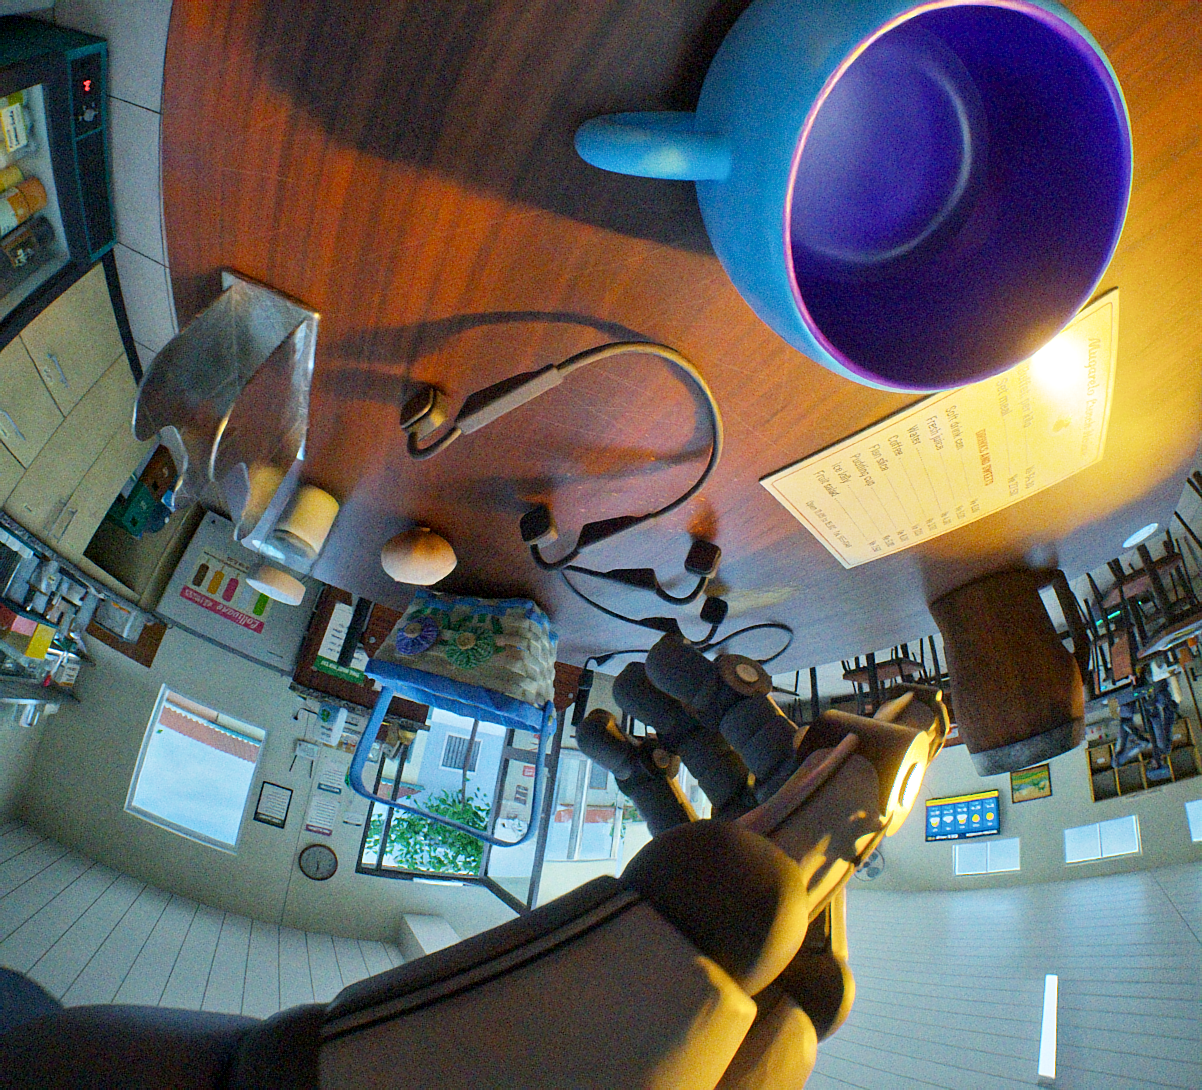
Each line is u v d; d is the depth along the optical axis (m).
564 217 0.124
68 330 0.744
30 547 0.794
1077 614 0.209
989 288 0.081
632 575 0.275
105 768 1.474
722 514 0.245
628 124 0.081
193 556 2.163
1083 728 0.147
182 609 1.984
